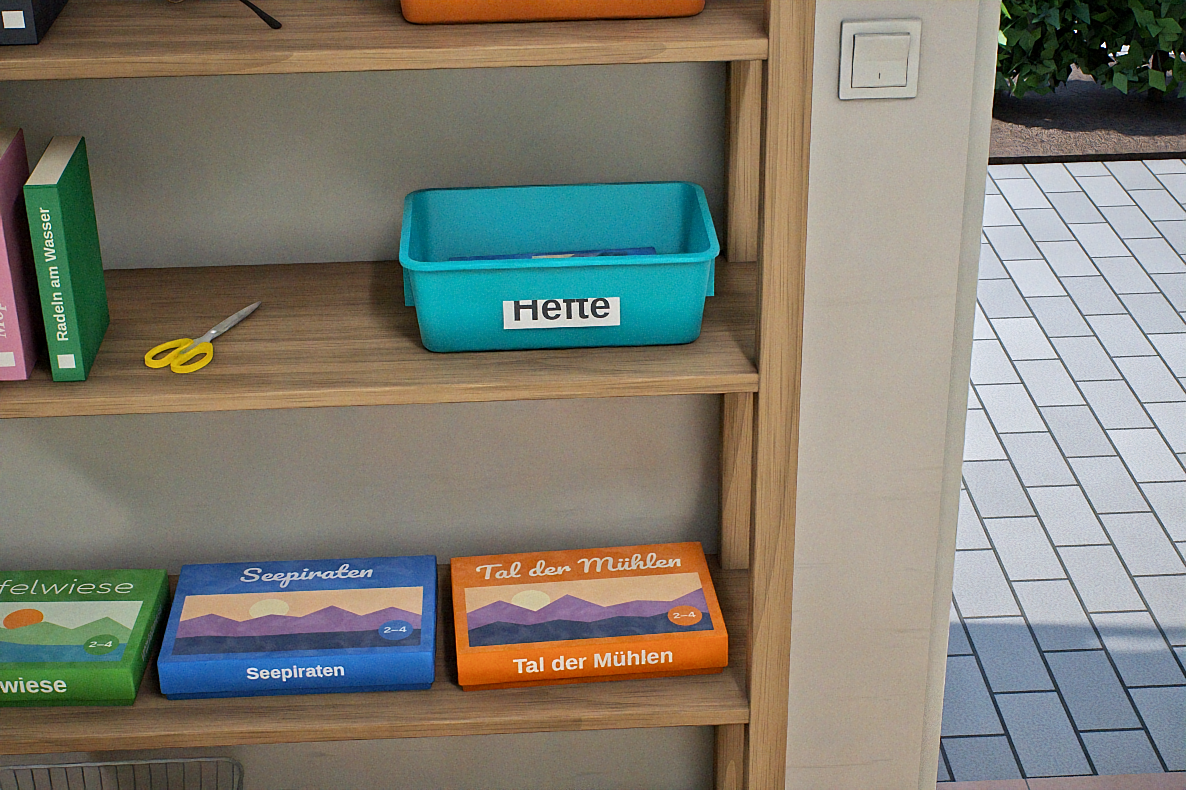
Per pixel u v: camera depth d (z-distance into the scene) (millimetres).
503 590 2087
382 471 2189
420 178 2034
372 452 2178
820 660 2339
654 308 1832
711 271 1865
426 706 1985
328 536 2224
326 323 1914
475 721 1964
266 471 2181
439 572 2213
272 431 2159
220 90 1979
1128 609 3063
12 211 1774
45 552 2213
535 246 1984
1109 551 3218
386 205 2045
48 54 1642
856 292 2120
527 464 2195
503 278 1806
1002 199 4640
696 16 1720
